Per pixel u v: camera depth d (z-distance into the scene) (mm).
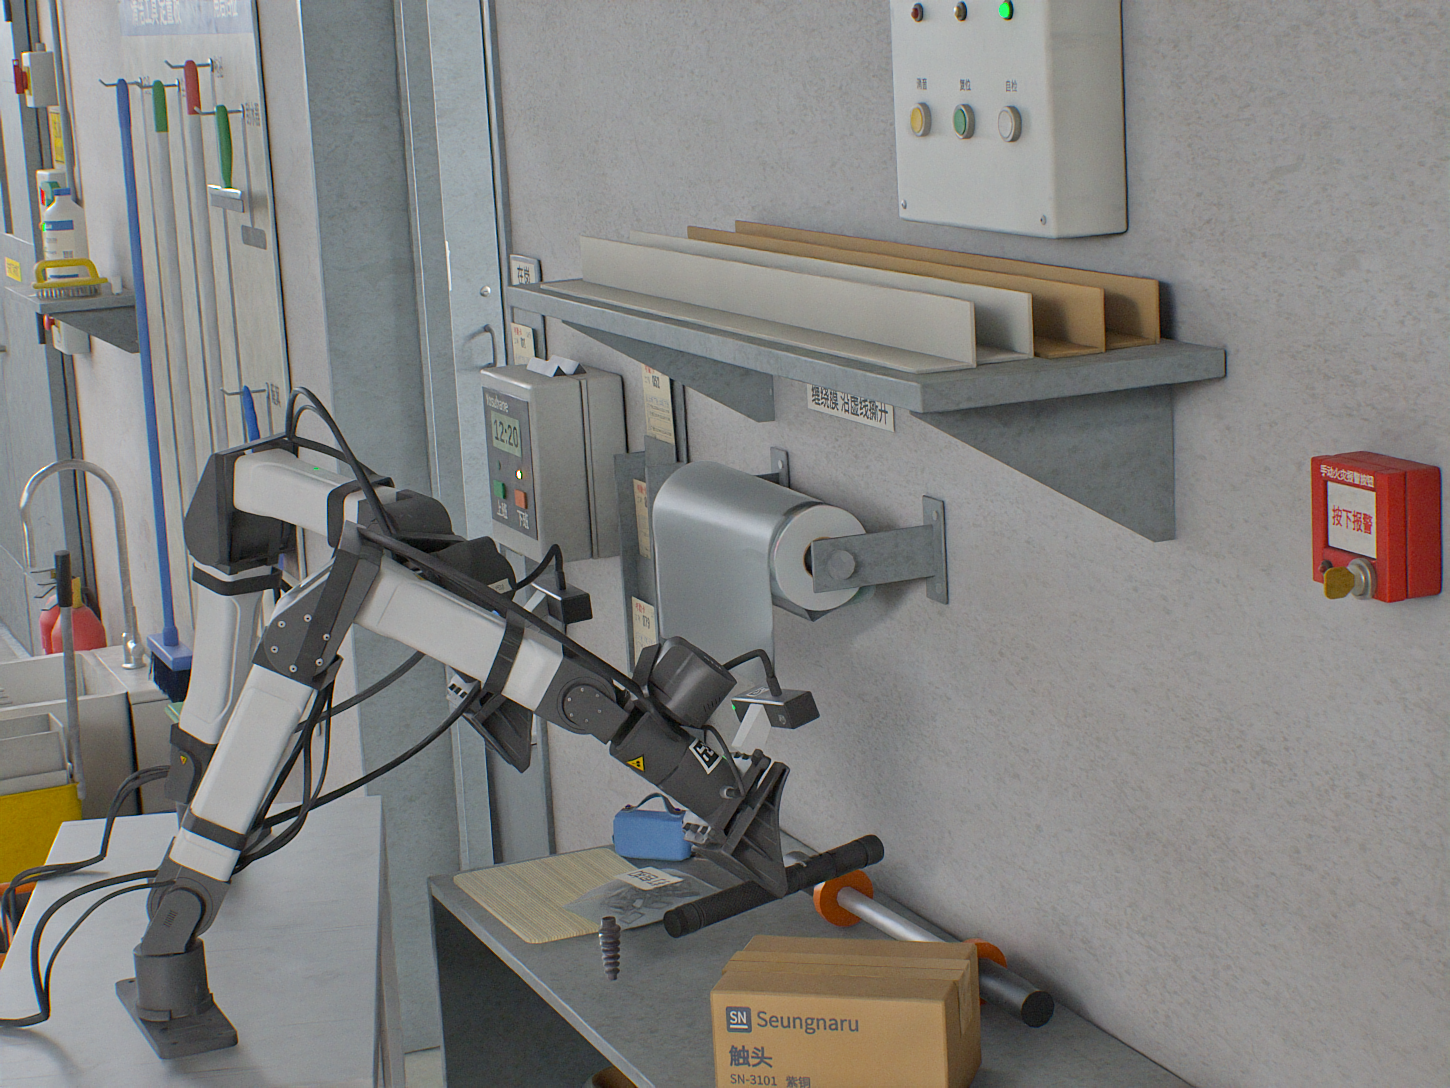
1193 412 2203
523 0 3557
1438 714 1956
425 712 4823
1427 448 1929
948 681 2671
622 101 3277
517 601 3754
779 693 2547
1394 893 2033
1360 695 2041
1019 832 2574
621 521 3314
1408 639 1978
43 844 5748
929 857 2761
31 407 7460
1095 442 2206
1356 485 1932
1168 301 2216
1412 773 1994
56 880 2964
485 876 2978
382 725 4797
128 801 6332
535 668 2471
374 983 2597
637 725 2497
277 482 2789
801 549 2634
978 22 2300
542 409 3352
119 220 6300
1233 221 2116
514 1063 3061
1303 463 2071
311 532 4983
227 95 5094
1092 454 2207
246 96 4958
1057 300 2212
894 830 2830
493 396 3476
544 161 3561
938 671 2688
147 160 5850
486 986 3034
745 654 2555
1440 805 1968
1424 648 1961
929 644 2699
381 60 4612
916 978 2298
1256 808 2192
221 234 5287
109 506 6907
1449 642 1934
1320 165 2003
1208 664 2230
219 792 2478
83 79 6490
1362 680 2036
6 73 7125
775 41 2852
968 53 2323
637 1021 2546
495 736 2729
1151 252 2231
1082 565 2400
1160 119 2193
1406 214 1917
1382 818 2035
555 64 3476
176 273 5518
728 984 2310
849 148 2723
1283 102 2035
